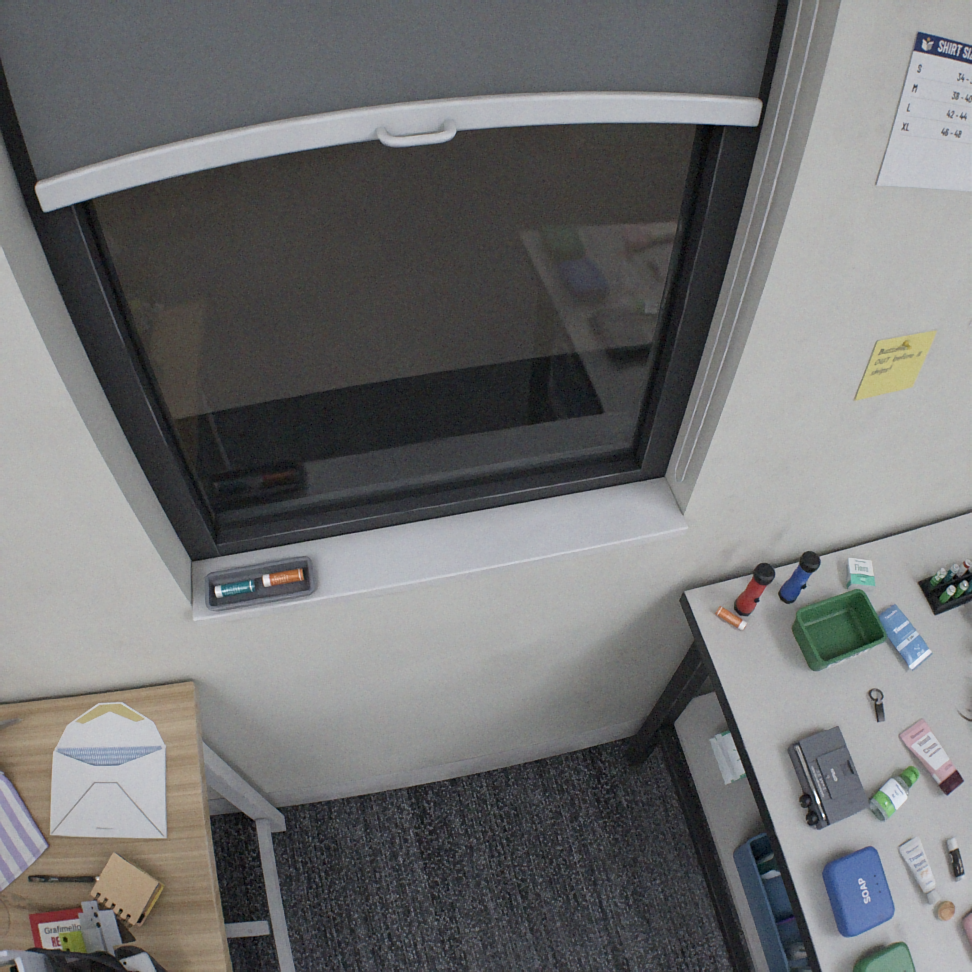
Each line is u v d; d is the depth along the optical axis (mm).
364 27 403
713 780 1300
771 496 927
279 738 1209
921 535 1108
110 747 867
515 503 914
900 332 711
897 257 616
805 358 713
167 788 842
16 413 522
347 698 1123
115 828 795
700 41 453
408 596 906
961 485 1079
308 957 1325
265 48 396
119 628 817
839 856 794
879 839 803
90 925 603
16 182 423
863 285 640
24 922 696
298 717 1147
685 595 1040
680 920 1390
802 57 459
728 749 1278
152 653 882
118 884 734
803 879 780
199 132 432
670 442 888
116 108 395
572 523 896
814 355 712
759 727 913
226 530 853
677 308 724
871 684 946
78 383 549
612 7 422
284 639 925
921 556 1082
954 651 972
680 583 1067
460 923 1393
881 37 415
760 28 447
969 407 879
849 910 716
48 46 338
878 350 726
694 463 849
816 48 438
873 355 732
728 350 713
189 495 758
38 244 471
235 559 854
